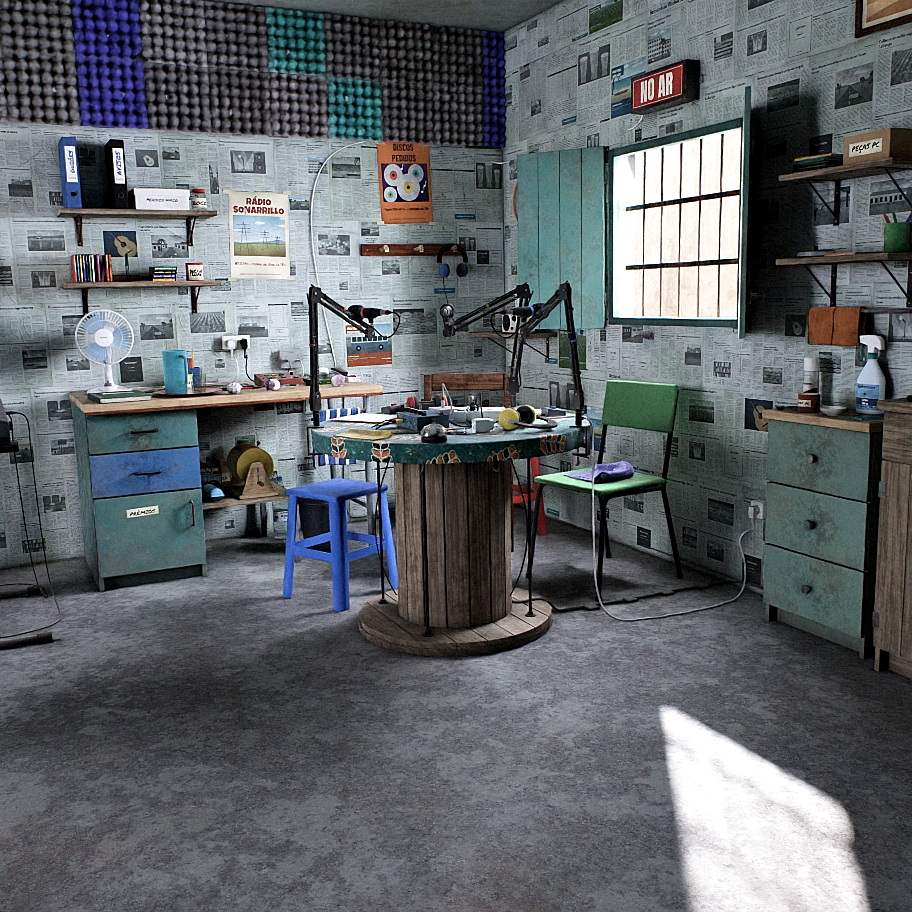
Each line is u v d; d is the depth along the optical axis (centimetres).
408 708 286.0
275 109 474.2
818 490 323.5
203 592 405.2
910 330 311.9
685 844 212.3
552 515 522.6
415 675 310.8
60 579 429.6
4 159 427.5
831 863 204.0
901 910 188.1
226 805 233.4
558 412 356.6
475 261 535.8
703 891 195.5
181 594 403.2
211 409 482.8
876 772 241.7
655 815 224.3
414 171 512.7
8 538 449.4
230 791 240.0
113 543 406.6
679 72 388.0
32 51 423.3
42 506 454.0
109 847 216.6
